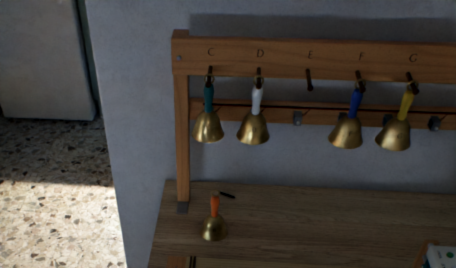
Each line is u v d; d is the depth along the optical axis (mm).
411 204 1181
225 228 1109
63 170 2563
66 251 2152
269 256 1069
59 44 2495
